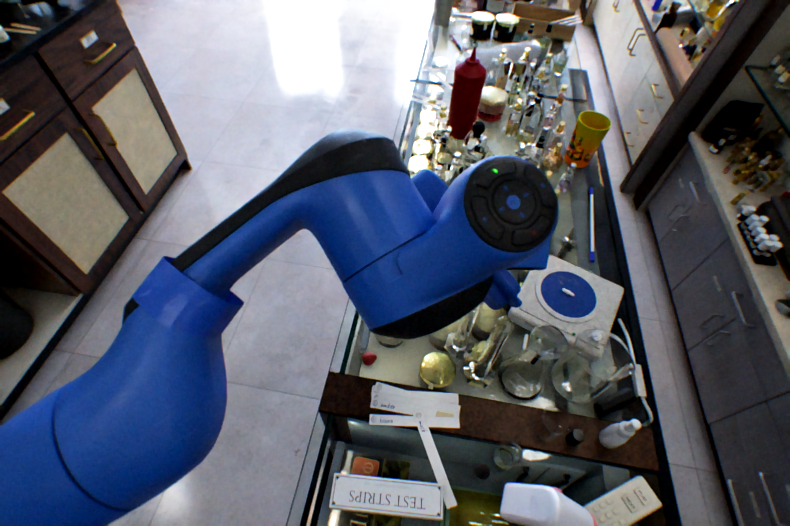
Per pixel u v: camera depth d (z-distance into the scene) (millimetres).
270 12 3524
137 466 278
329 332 1751
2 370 1503
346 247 319
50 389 1582
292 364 1663
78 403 282
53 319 1628
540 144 1027
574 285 818
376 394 726
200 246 316
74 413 278
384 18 3503
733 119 1663
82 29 1508
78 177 1591
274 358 1677
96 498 275
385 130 2579
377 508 601
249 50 3134
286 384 1614
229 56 3076
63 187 1535
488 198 279
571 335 759
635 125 2336
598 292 809
